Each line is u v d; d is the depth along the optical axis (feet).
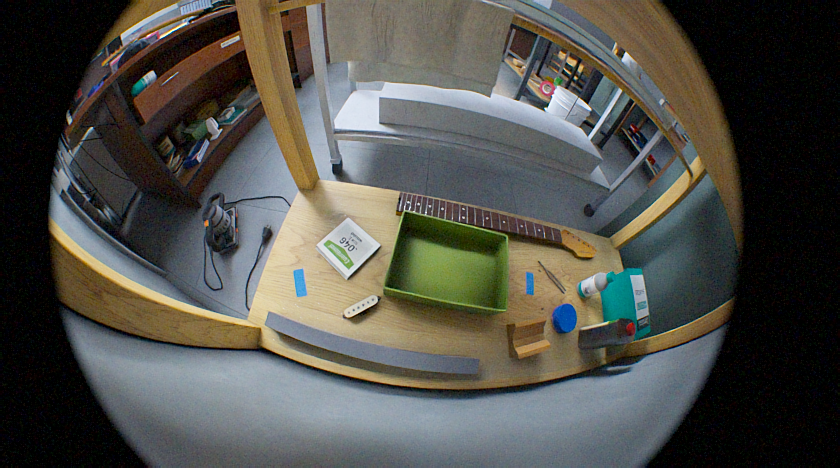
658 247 1.095
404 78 0.919
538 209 2.622
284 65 0.847
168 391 0.169
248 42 0.606
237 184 2.510
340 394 0.767
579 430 0.255
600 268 1.465
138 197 2.257
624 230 1.460
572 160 2.062
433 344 1.154
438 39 0.633
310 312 1.201
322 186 1.720
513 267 1.447
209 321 0.648
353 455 0.293
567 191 2.917
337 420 0.484
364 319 1.212
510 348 1.114
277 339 1.080
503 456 0.270
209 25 1.438
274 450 0.213
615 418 0.194
